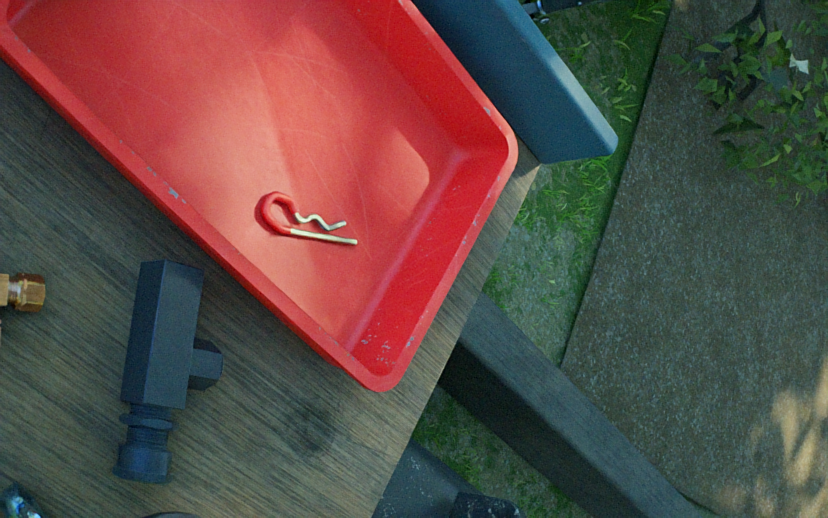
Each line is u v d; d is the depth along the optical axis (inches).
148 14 18.31
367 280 22.30
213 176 19.36
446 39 24.33
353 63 22.26
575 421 69.72
